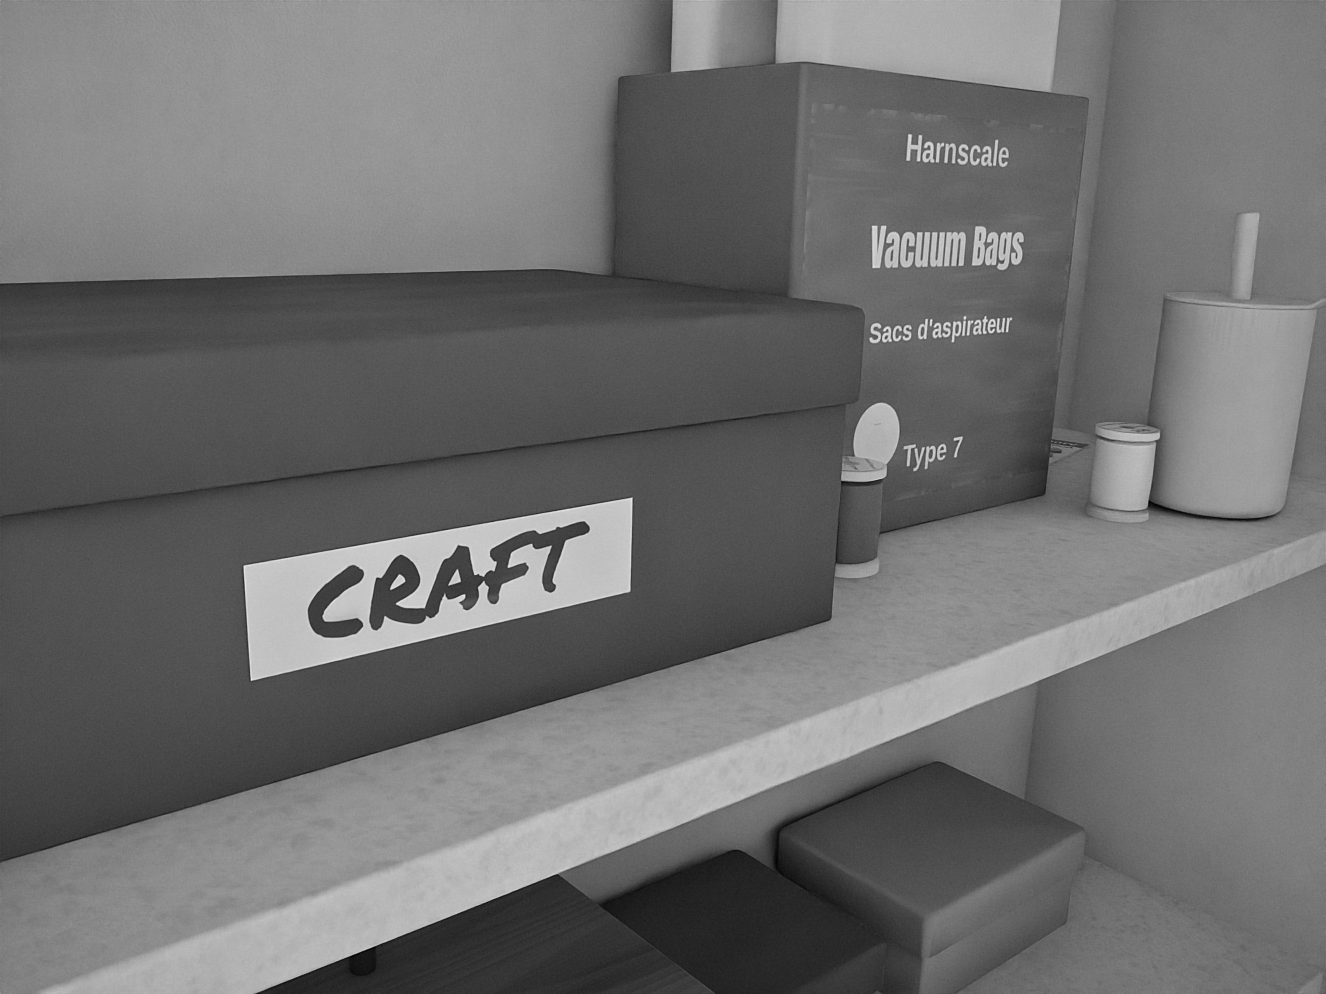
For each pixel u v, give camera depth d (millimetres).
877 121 492
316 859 275
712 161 508
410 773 317
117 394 260
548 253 558
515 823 294
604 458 355
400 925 277
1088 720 895
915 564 509
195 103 446
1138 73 796
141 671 281
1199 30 760
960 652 412
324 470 295
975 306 559
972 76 537
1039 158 566
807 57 481
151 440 267
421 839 285
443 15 500
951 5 519
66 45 414
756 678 385
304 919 260
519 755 329
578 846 308
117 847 278
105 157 430
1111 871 835
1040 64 564
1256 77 738
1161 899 802
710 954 620
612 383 346
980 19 532
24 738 267
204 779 297
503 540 338
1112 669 874
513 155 536
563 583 355
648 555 375
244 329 301
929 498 570
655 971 446
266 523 293
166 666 284
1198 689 824
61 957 238
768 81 476
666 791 324
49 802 273
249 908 256
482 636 341
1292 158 728
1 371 245
